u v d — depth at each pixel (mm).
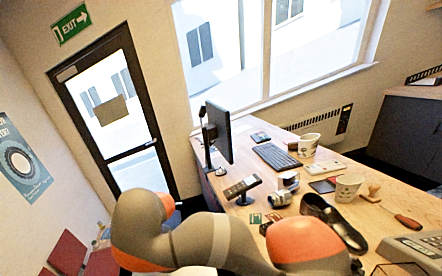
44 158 1945
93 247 2241
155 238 446
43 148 1970
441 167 1509
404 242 558
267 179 1118
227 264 405
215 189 1249
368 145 2032
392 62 1717
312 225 366
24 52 1872
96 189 2845
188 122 2162
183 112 2102
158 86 1966
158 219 449
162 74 1900
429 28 1570
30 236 1542
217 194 1201
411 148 1669
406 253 541
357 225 716
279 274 364
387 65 1732
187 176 2595
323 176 965
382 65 1735
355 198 803
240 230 389
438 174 1538
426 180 1671
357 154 2240
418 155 1633
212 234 393
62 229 1931
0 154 1470
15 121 1702
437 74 1573
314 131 2038
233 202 1085
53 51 1850
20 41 1821
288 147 1211
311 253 358
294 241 376
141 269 458
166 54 1800
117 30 1765
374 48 1682
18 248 1415
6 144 1546
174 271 1003
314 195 812
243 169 1295
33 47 1842
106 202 2988
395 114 1719
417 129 1594
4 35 1802
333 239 355
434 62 1696
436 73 1590
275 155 1231
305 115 1997
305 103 1963
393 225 667
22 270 1400
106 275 1751
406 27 1576
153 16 1647
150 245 436
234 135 1771
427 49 1648
